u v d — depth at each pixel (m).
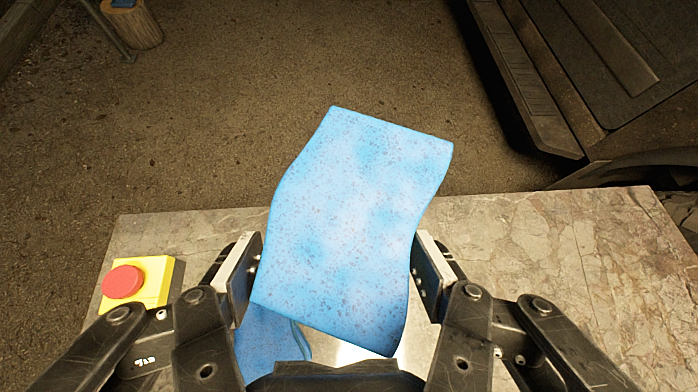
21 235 1.167
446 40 2.009
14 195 1.246
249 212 0.430
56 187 1.278
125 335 0.066
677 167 0.836
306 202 0.112
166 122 1.495
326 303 0.101
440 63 1.889
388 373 0.059
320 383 0.057
